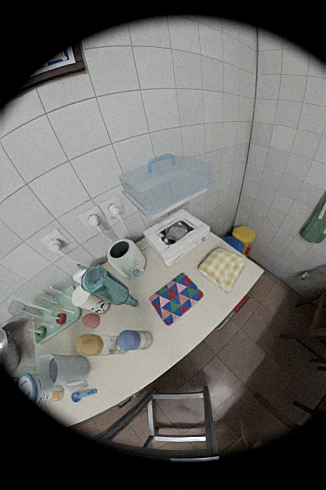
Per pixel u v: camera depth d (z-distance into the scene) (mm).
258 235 1243
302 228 833
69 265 480
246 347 915
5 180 199
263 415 518
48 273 424
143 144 426
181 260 558
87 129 288
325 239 714
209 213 997
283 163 713
